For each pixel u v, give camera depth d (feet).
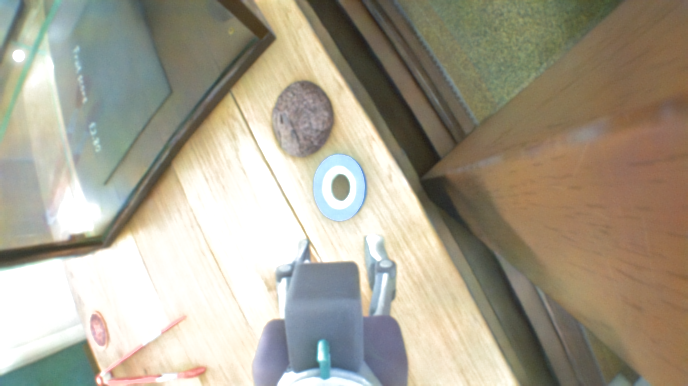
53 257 1.075
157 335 1.291
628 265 0.183
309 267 0.344
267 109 1.241
